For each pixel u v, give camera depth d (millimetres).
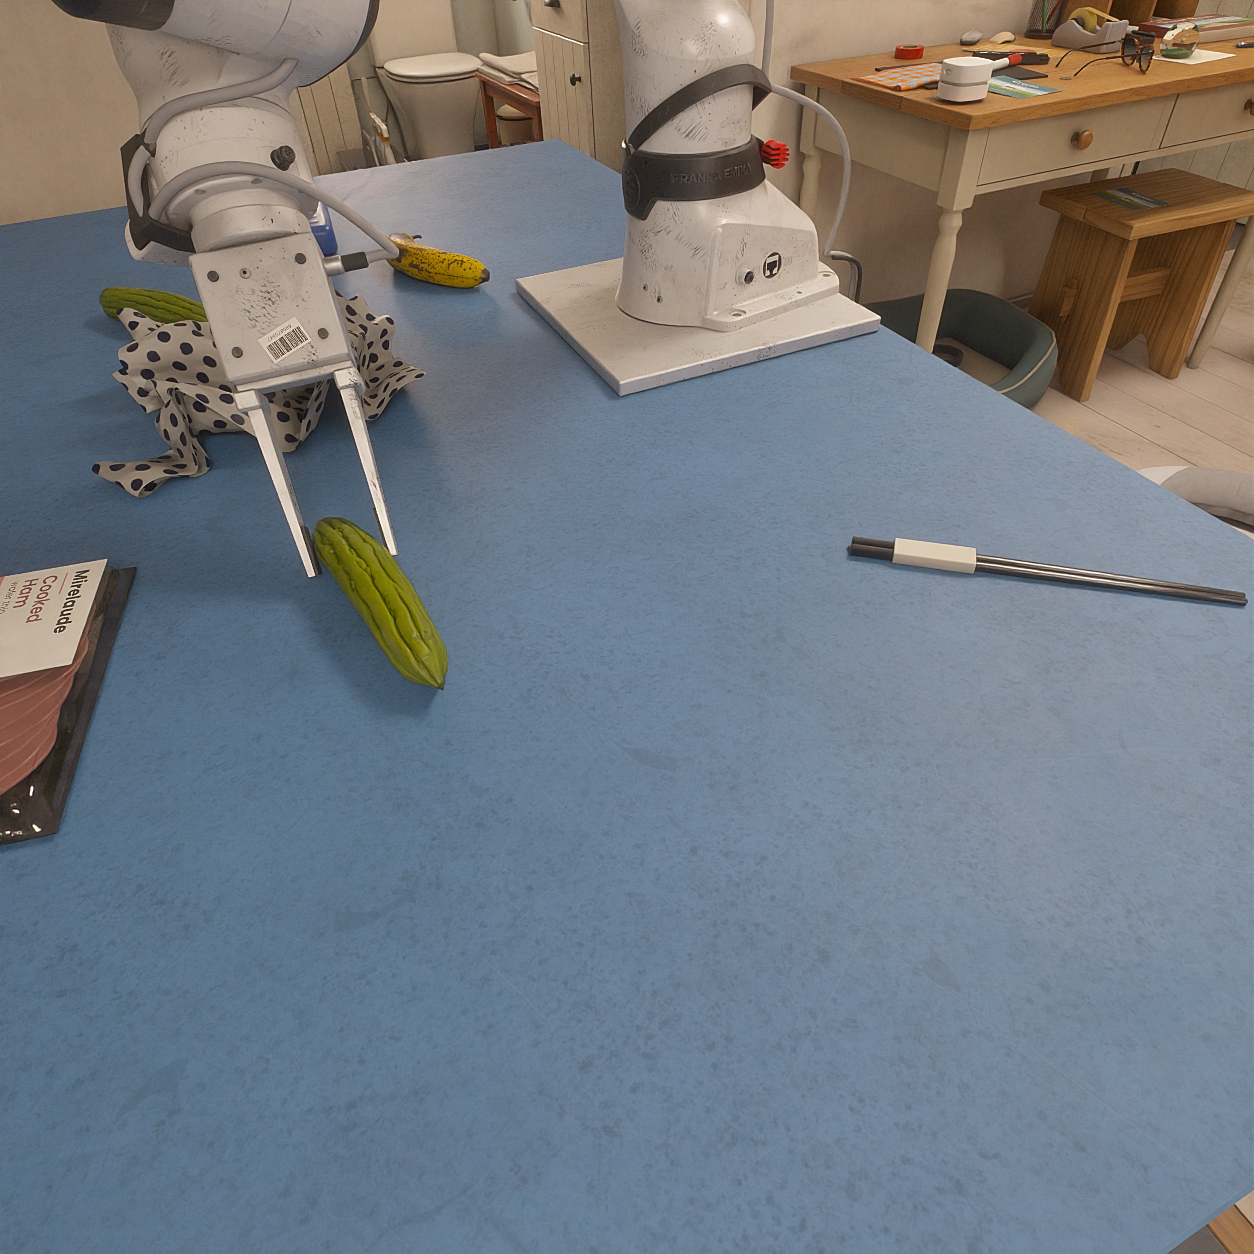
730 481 610
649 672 471
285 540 578
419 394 730
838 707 446
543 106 2997
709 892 370
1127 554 531
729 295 774
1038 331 2091
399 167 1286
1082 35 1827
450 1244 279
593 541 563
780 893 368
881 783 409
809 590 517
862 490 595
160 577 552
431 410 708
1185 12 2065
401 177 1244
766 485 605
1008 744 424
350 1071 321
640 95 683
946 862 376
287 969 351
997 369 2186
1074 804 396
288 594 534
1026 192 2364
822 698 451
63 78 1373
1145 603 497
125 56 467
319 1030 332
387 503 606
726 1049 321
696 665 473
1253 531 1751
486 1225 283
